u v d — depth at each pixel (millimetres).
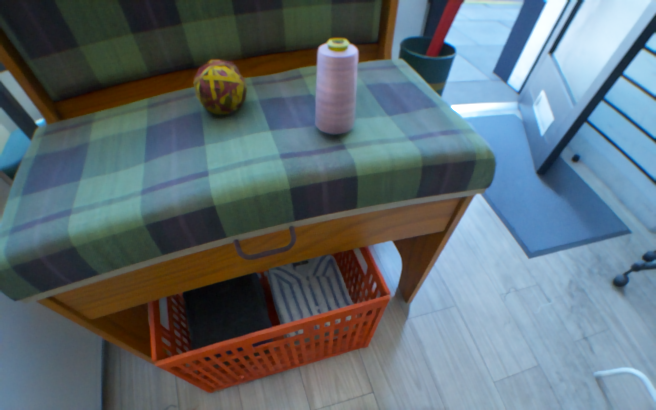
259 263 507
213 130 397
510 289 889
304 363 775
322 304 693
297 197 366
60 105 487
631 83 912
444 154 373
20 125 494
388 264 923
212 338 623
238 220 369
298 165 353
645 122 915
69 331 622
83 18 381
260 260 500
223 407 745
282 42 499
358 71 471
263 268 524
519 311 857
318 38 507
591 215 1034
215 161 362
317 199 377
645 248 978
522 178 1112
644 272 929
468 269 919
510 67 1442
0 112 802
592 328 833
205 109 420
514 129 1271
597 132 1089
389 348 809
